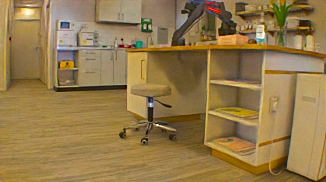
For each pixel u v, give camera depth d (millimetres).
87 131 2436
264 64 1402
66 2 5458
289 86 1546
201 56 2473
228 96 1943
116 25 6111
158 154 1909
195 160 1803
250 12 4360
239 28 4735
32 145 1936
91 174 1515
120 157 1822
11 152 1735
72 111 3318
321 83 1339
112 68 5599
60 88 5170
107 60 5521
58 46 5194
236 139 1910
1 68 4947
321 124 1345
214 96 1875
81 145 2030
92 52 5338
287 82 1530
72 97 4493
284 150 1613
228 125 1982
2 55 4921
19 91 5105
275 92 1478
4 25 4845
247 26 4550
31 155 1726
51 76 5535
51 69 5515
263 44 1351
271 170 1601
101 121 2851
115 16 5781
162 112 2780
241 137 1972
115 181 1445
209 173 1586
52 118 2884
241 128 1971
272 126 1505
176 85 2822
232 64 1924
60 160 1691
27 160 1628
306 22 3496
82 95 4765
